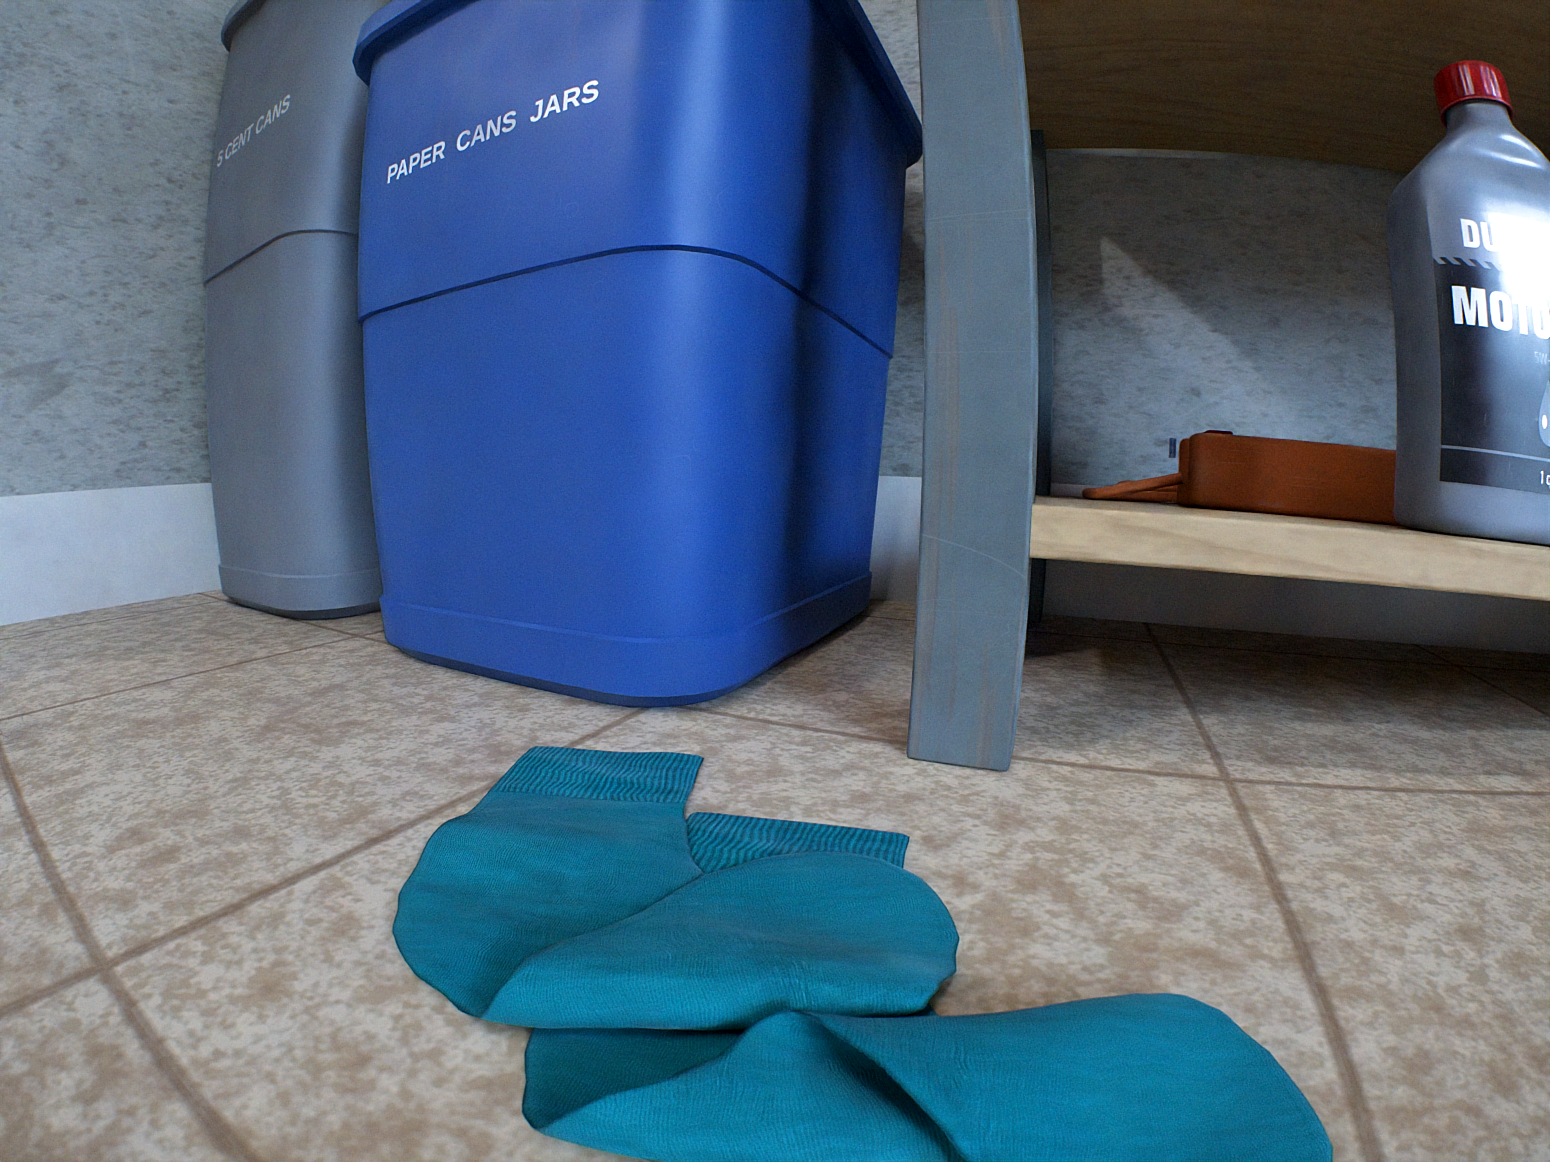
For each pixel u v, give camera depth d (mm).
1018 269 219
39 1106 53
